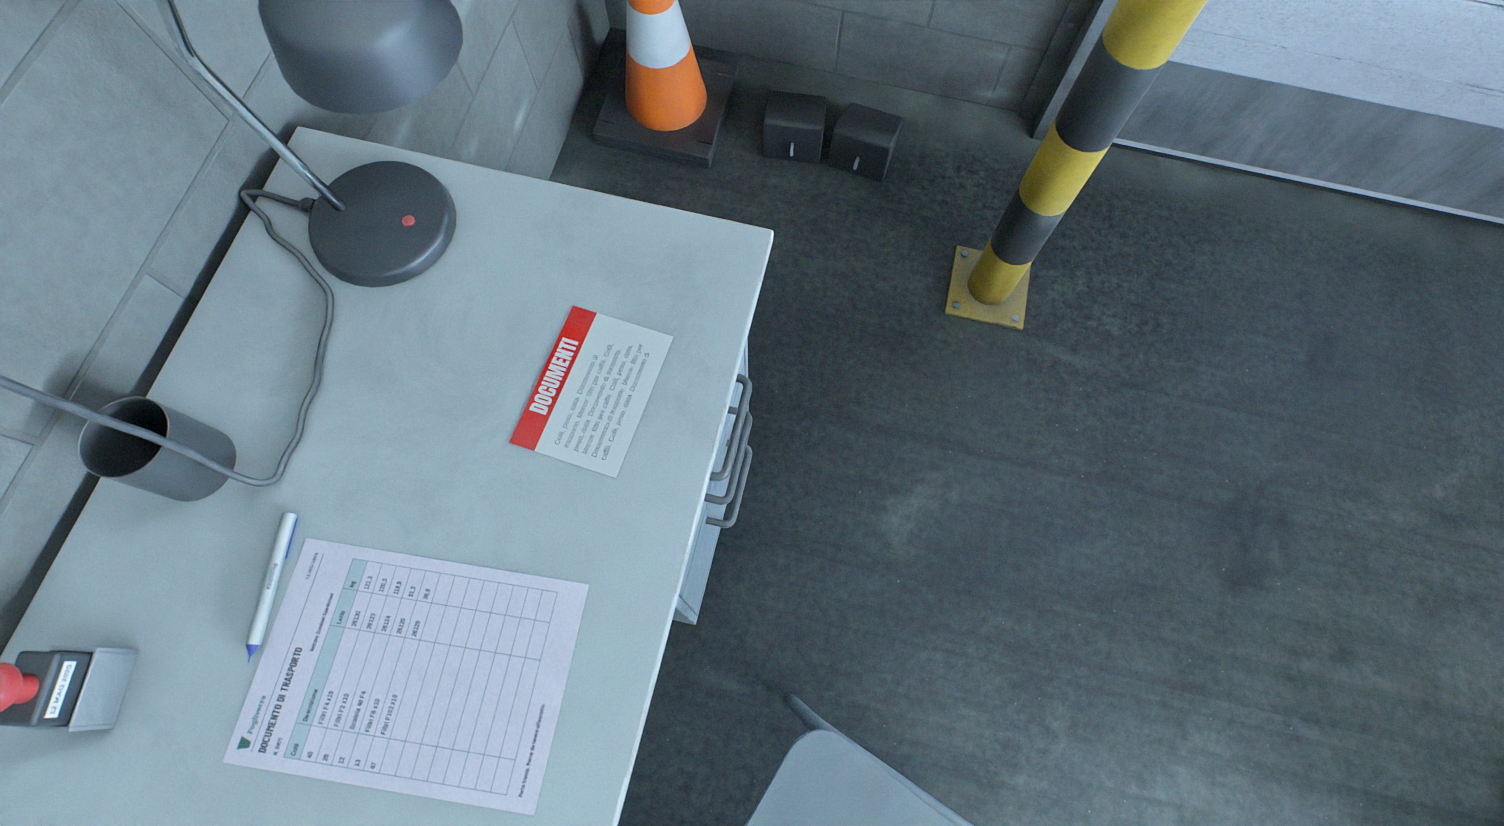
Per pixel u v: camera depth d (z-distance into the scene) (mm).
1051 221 1417
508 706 737
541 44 1626
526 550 790
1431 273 1819
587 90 1916
